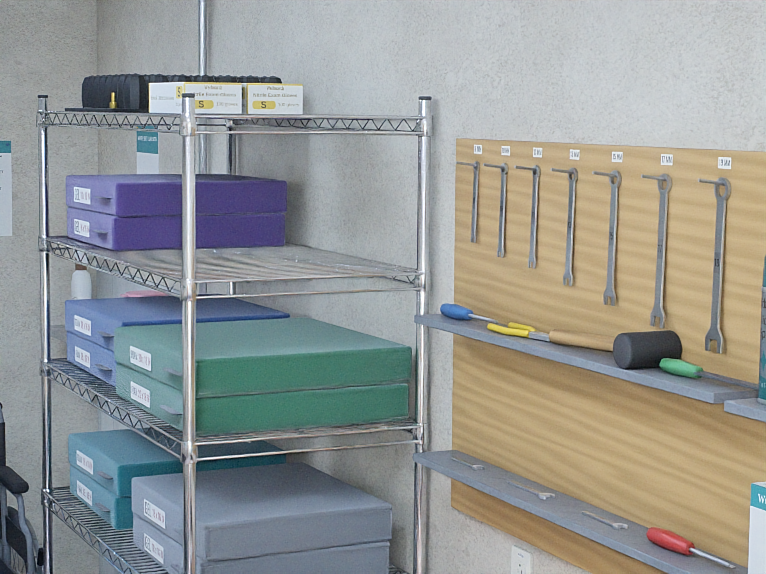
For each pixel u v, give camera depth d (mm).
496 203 3019
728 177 2397
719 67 2437
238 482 3554
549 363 2870
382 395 3309
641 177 2518
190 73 4593
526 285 2932
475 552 3179
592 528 2604
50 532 4145
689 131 2510
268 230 3818
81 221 3891
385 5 3452
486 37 3068
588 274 2746
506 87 3007
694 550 2426
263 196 3804
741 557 2402
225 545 3219
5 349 5408
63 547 5554
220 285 4433
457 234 3160
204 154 4449
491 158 3030
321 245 3804
